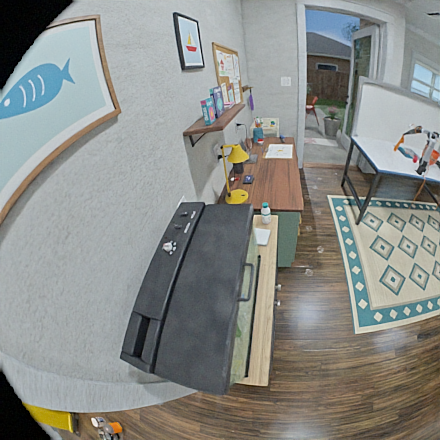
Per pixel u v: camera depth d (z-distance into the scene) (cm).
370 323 116.9
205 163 88.9
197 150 78.1
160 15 21.8
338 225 187.0
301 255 166.3
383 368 90.3
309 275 152.1
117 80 23.7
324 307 131.9
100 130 25.1
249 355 51.4
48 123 10.2
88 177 25.0
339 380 91.8
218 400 86.8
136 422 58.9
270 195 110.2
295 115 205.0
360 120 161.1
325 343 112.7
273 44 130.7
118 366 27.2
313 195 222.8
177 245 43.8
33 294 10.3
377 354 99.2
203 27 49.9
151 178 48.4
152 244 50.7
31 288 10.1
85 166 23.5
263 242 83.6
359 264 153.8
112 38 13.5
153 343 27.3
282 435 66.6
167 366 25.1
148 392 32.4
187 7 30.0
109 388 19.6
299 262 161.5
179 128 59.7
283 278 152.2
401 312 117.0
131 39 19.4
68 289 19.4
